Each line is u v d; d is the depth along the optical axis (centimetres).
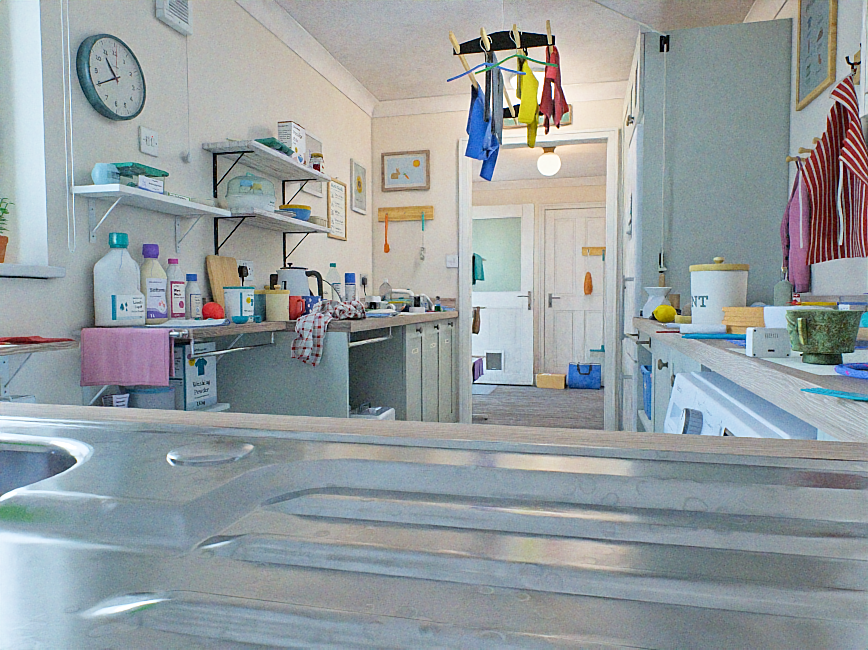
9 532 23.7
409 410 306.4
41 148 167.6
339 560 20.5
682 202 264.7
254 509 26.1
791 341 76.4
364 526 24.0
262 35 280.0
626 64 350.3
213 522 24.1
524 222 679.4
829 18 208.2
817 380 60.4
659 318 205.3
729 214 260.4
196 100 232.8
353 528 23.8
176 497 24.7
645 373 243.8
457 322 415.5
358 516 25.0
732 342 110.8
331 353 225.5
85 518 23.8
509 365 693.0
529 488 27.6
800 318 73.3
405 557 20.2
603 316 675.5
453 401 410.8
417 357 323.4
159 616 16.9
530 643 15.0
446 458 30.6
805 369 69.4
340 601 18.1
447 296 416.3
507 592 18.5
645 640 15.8
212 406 223.0
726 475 27.5
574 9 283.4
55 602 18.2
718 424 82.1
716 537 22.0
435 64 349.4
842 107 186.3
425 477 28.9
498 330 695.0
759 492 25.7
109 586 19.2
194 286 223.9
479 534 23.1
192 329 170.9
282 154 253.7
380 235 425.7
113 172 176.1
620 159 385.5
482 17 291.2
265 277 284.5
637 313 274.2
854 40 193.5
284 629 16.1
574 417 506.9
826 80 210.5
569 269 688.8
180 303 214.3
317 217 291.8
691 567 20.1
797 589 17.7
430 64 349.4
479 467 29.0
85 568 20.5
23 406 46.9
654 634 16.1
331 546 20.9
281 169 274.1
